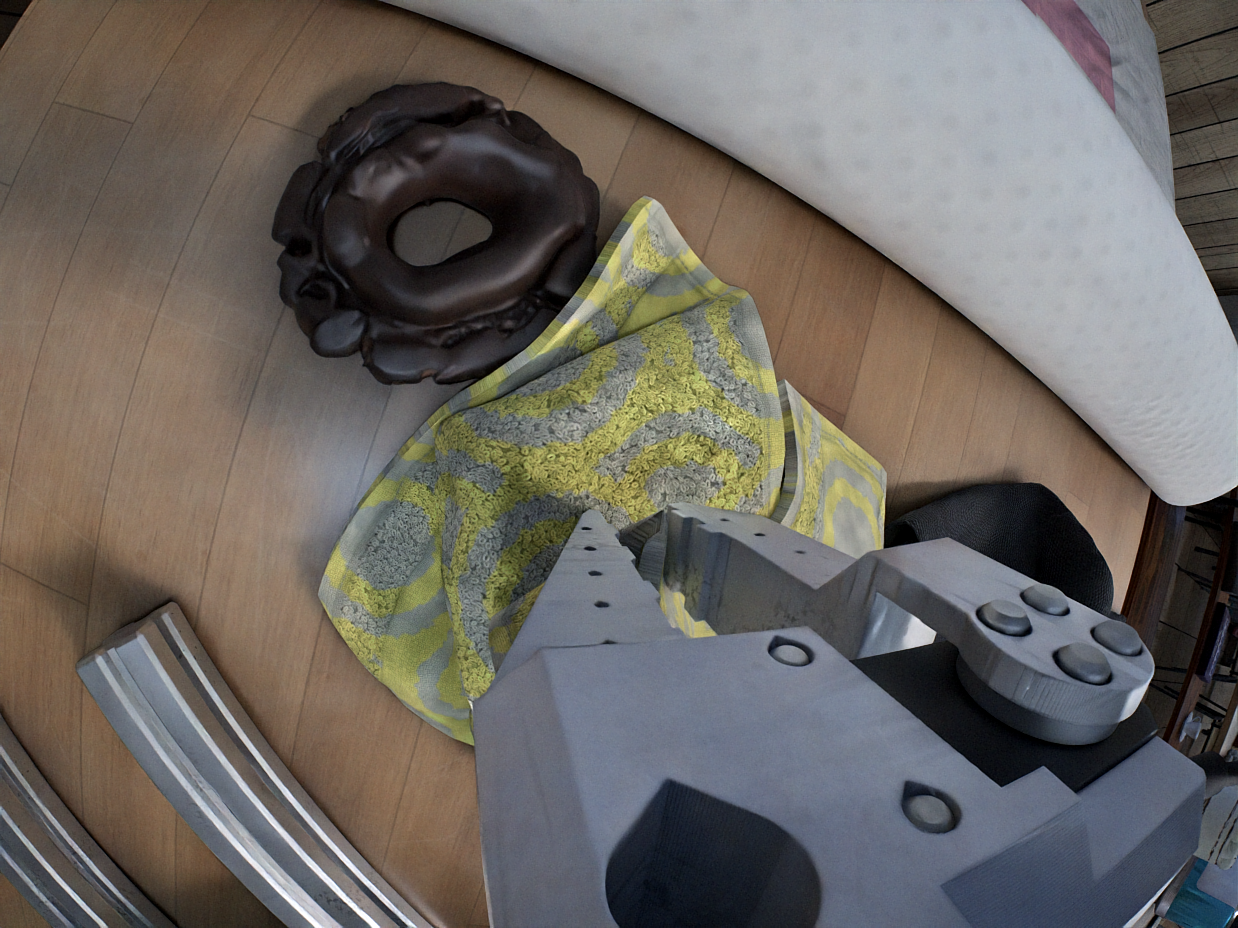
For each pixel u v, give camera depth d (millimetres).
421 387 168
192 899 144
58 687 128
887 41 122
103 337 131
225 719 140
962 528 240
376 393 164
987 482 260
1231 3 357
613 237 159
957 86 128
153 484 140
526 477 142
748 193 201
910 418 236
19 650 122
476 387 157
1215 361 196
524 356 154
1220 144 589
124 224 130
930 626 55
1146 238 156
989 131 137
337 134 138
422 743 175
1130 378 211
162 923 133
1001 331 216
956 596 54
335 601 154
